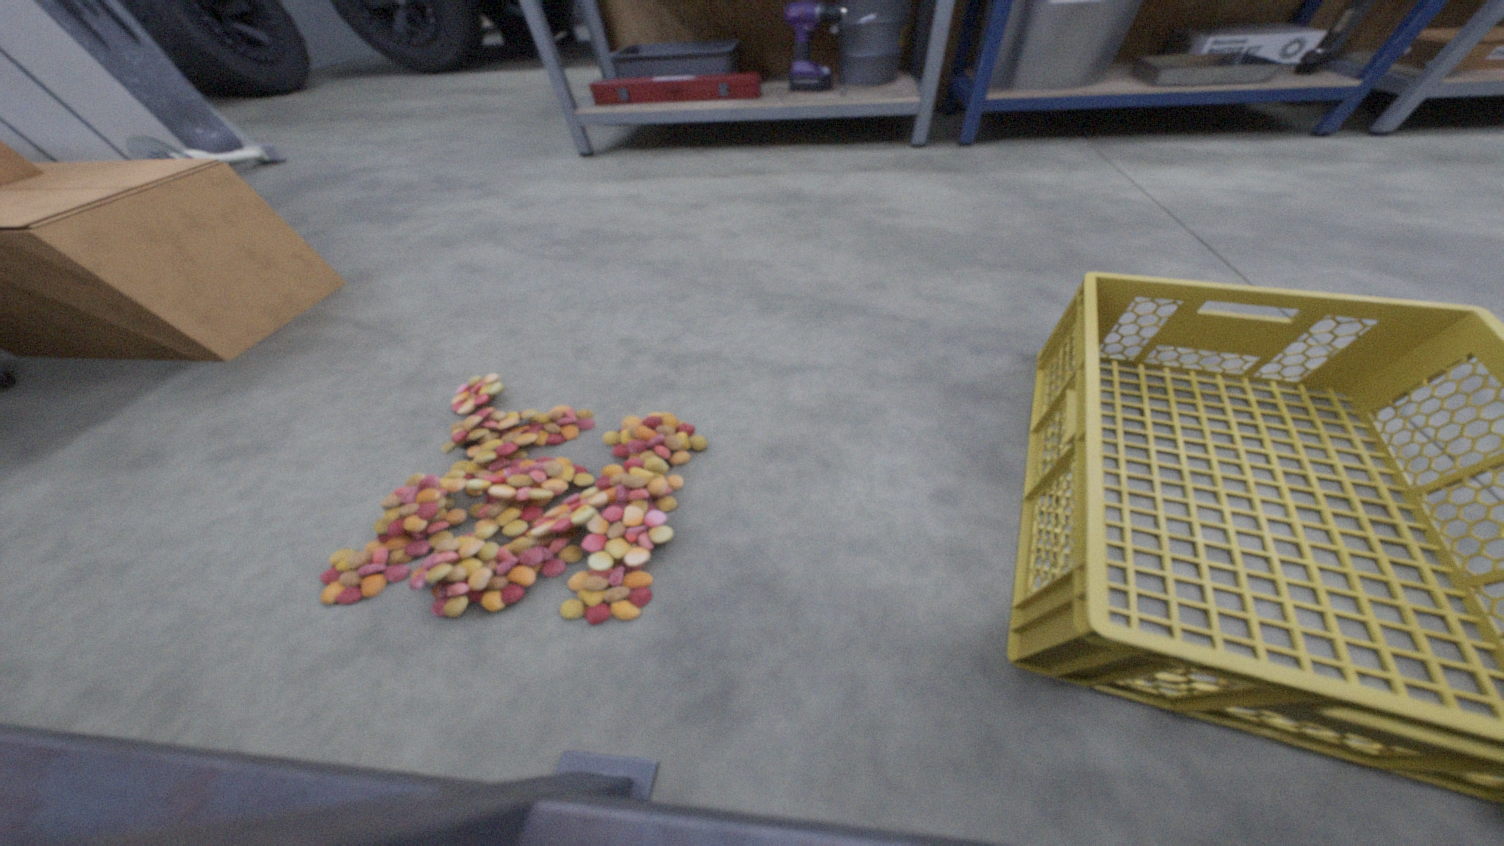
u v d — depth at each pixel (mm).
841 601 507
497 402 767
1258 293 606
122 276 751
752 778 402
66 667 498
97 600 552
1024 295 914
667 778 405
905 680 449
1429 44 1389
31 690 483
